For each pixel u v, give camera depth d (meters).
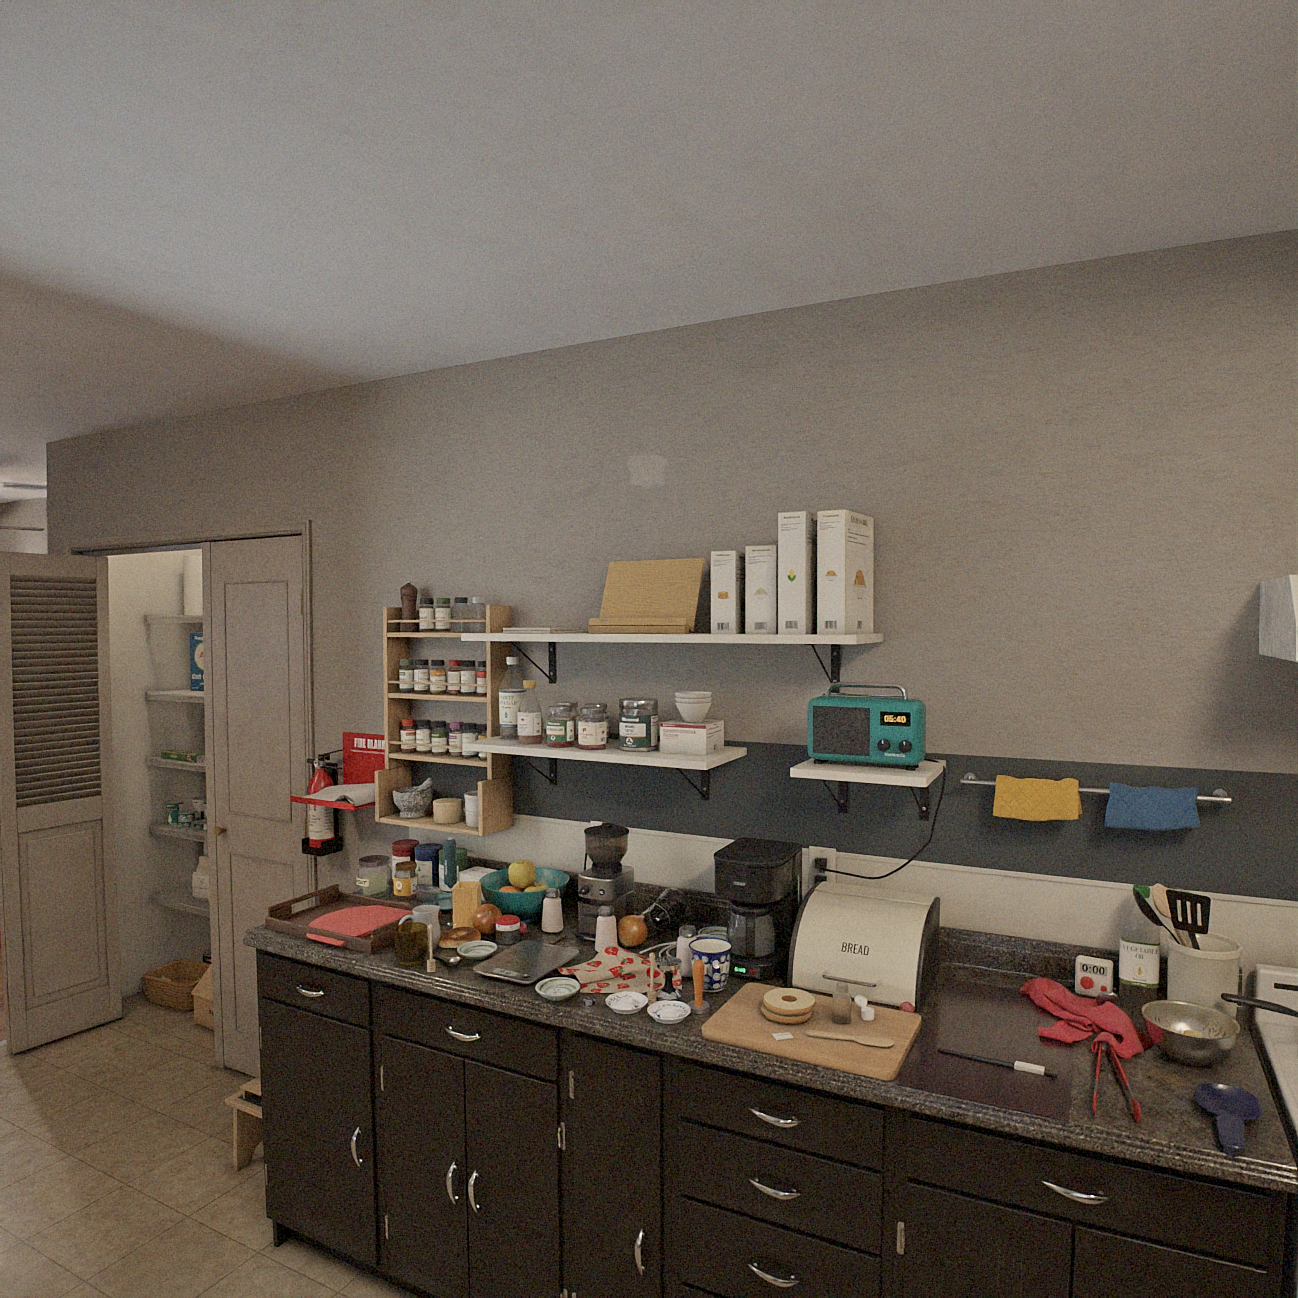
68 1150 2.778
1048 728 1.970
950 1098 1.480
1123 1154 1.350
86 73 1.222
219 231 1.751
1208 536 1.816
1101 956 1.915
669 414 2.383
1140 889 1.814
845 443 2.165
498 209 1.679
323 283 2.037
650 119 1.374
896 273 1.994
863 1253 1.577
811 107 1.339
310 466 3.016
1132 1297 1.369
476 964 2.080
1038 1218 1.433
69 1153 2.762
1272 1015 1.725
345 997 2.157
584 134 1.417
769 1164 1.653
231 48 1.179
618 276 2.016
